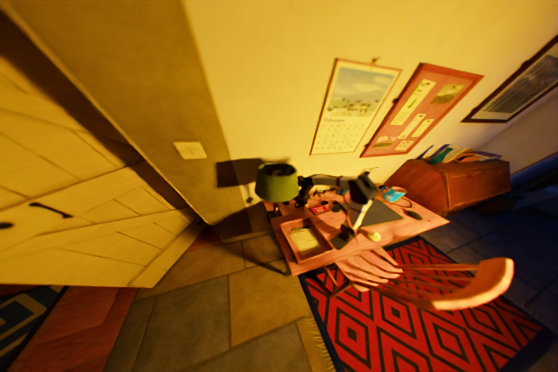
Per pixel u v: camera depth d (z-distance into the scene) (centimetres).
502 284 39.4
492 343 82.1
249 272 108.6
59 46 26.6
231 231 114.6
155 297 92.4
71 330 77.8
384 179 120.4
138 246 79.8
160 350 73.5
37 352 70.8
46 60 40.9
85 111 50.1
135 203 73.1
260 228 128.1
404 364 73.6
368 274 76.7
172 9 26.9
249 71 37.7
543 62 64.5
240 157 59.1
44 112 41.6
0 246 39.8
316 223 75.5
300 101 47.9
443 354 77.3
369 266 80.6
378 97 54.7
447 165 95.9
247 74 38.1
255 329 82.1
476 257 130.4
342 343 78.8
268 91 42.7
